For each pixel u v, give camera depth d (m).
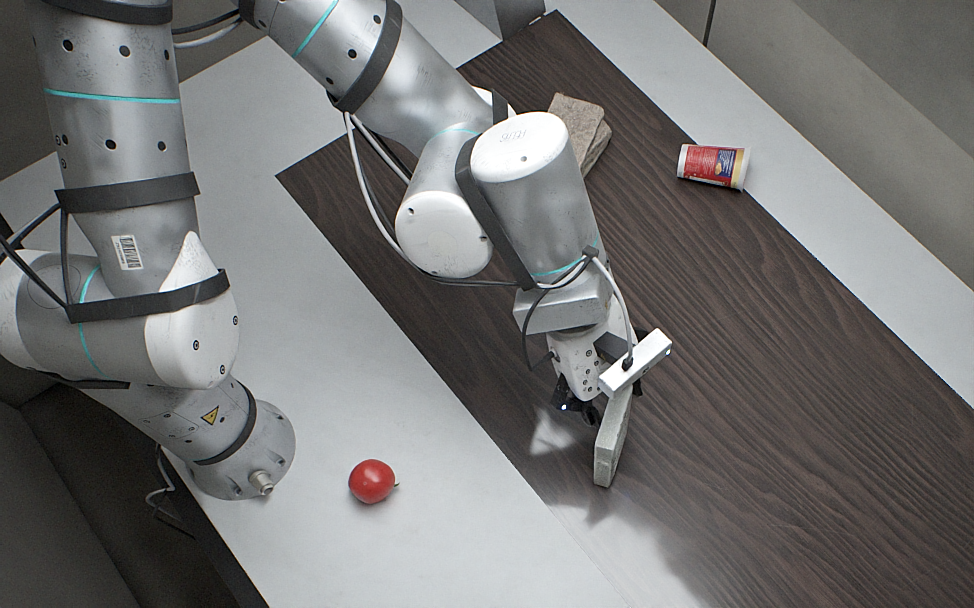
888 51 1.119
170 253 0.689
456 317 1.172
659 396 1.134
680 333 1.167
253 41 1.615
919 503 1.087
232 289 1.184
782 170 1.265
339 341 1.158
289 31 0.689
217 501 1.077
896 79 1.136
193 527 1.068
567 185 0.701
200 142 1.270
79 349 0.708
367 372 1.142
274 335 1.160
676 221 1.230
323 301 1.179
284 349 1.153
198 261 0.710
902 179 1.242
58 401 2.000
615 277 1.197
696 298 1.187
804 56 1.253
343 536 1.064
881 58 1.136
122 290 0.687
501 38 1.337
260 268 1.196
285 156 1.263
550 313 0.781
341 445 1.106
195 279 0.706
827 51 1.210
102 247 0.670
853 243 1.222
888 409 1.132
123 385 0.760
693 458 1.104
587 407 0.937
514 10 1.317
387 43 0.706
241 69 1.319
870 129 1.234
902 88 1.137
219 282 0.738
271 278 1.191
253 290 1.184
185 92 1.302
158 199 0.660
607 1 1.376
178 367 0.711
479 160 0.690
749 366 1.151
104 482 1.932
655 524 1.073
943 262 1.277
